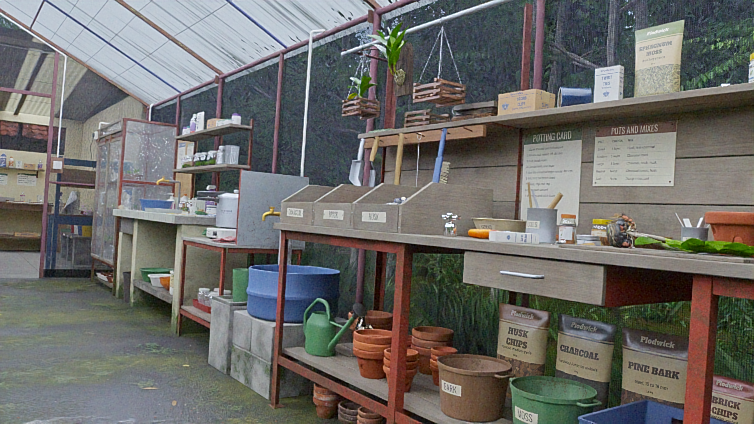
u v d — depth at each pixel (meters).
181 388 2.958
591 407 1.678
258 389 2.965
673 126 1.901
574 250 1.480
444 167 2.469
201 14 4.540
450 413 1.950
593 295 1.441
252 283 3.073
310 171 4.072
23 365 3.138
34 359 3.274
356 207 2.306
